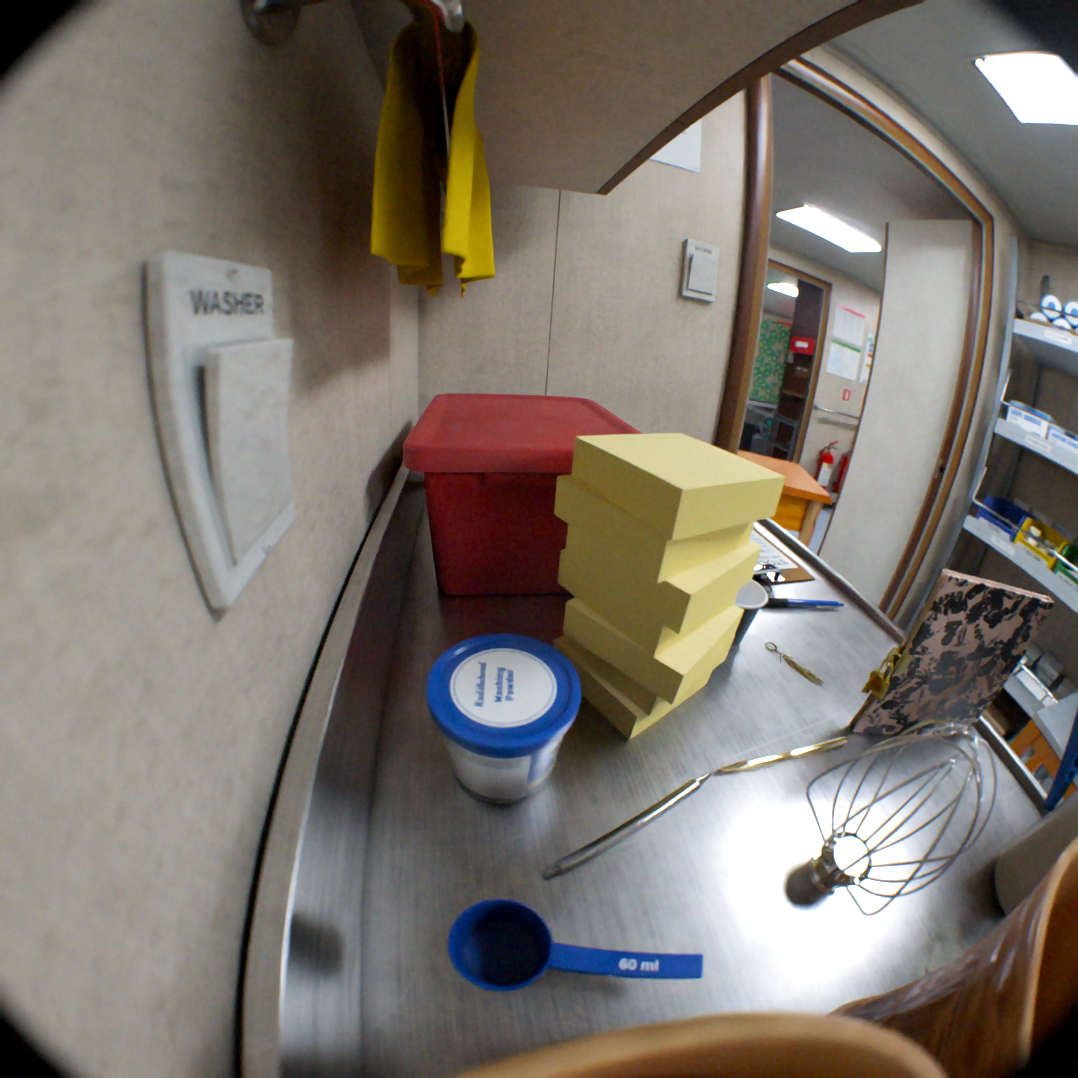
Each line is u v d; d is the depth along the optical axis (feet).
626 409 2.620
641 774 0.870
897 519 4.422
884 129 1.498
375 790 0.781
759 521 2.259
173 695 0.304
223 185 0.281
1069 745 0.366
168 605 0.316
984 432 3.199
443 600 1.428
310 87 0.353
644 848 0.702
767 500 0.789
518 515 1.315
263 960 0.241
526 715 0.700
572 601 0.998
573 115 0.898
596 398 2.558
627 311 2.303
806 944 0.453
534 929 0.512
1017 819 0.486
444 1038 0.341
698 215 2.012
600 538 0.856
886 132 1.514
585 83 0.696
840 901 0.516
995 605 0.642
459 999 0.413
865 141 2.272
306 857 0.396
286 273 0.519
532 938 0.528
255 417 0.405
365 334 1.076
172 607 0.323
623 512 0.780
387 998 0.392
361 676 0.811
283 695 0.576
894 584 4.293
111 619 0.229
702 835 0.720
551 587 1.485
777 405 11.989
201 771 0.322
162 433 0.292
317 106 0.407
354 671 0.763
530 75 0.670
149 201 0.181
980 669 0.721
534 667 0.808
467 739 0.640
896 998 0.196
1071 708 0.885
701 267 2.140
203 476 0.341
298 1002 0.227
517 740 0.646
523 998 0.425
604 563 0.876
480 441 1.247
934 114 1.160
